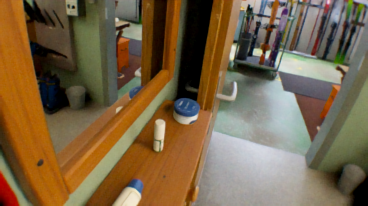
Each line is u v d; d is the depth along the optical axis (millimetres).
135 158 355
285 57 4342
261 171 1534
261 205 1262
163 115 477
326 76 3564
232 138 1867
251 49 3606
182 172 338
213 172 1499
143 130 424
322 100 2690
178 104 466
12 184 147
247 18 3208
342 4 4131
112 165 329
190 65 777
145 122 438
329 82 3307
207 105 555
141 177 321
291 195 1335
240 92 2698
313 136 1961
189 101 483
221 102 2423
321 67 4004
